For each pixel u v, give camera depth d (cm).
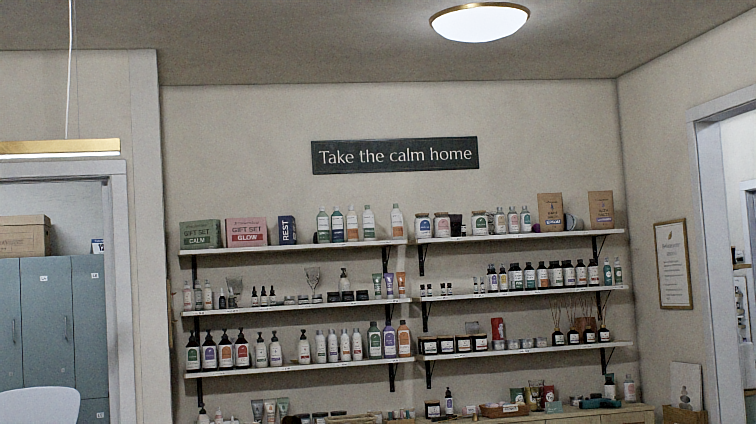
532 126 560.0
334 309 528.9
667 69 513.7
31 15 384.3
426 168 544.7
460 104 552.9
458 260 544.6
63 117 435.7
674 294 515.2
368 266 534.6
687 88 494.8
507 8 406.0
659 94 523.1
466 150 550.1
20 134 431.5
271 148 530.0
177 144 520.5
